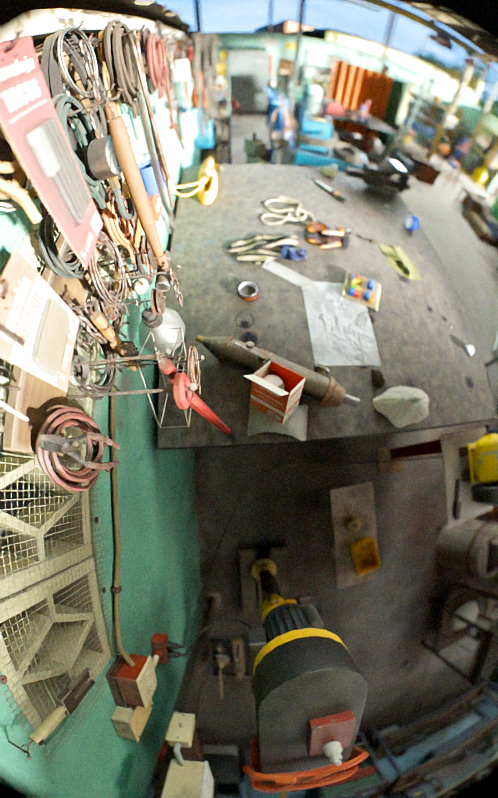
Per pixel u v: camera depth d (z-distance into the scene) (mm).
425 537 1626
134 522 675
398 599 1497
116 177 240
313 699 292
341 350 982
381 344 993
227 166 1363
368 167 1175
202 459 1806
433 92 2006
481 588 1406
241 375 954
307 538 1662
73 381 329
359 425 907
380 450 1809
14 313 187
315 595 1545
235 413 918
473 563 1153
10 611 187
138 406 802
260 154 2016
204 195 1212
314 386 841
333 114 2167
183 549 1208
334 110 2084
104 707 248
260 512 1713
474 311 2202
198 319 1016
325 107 2079
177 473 1267
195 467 1791
